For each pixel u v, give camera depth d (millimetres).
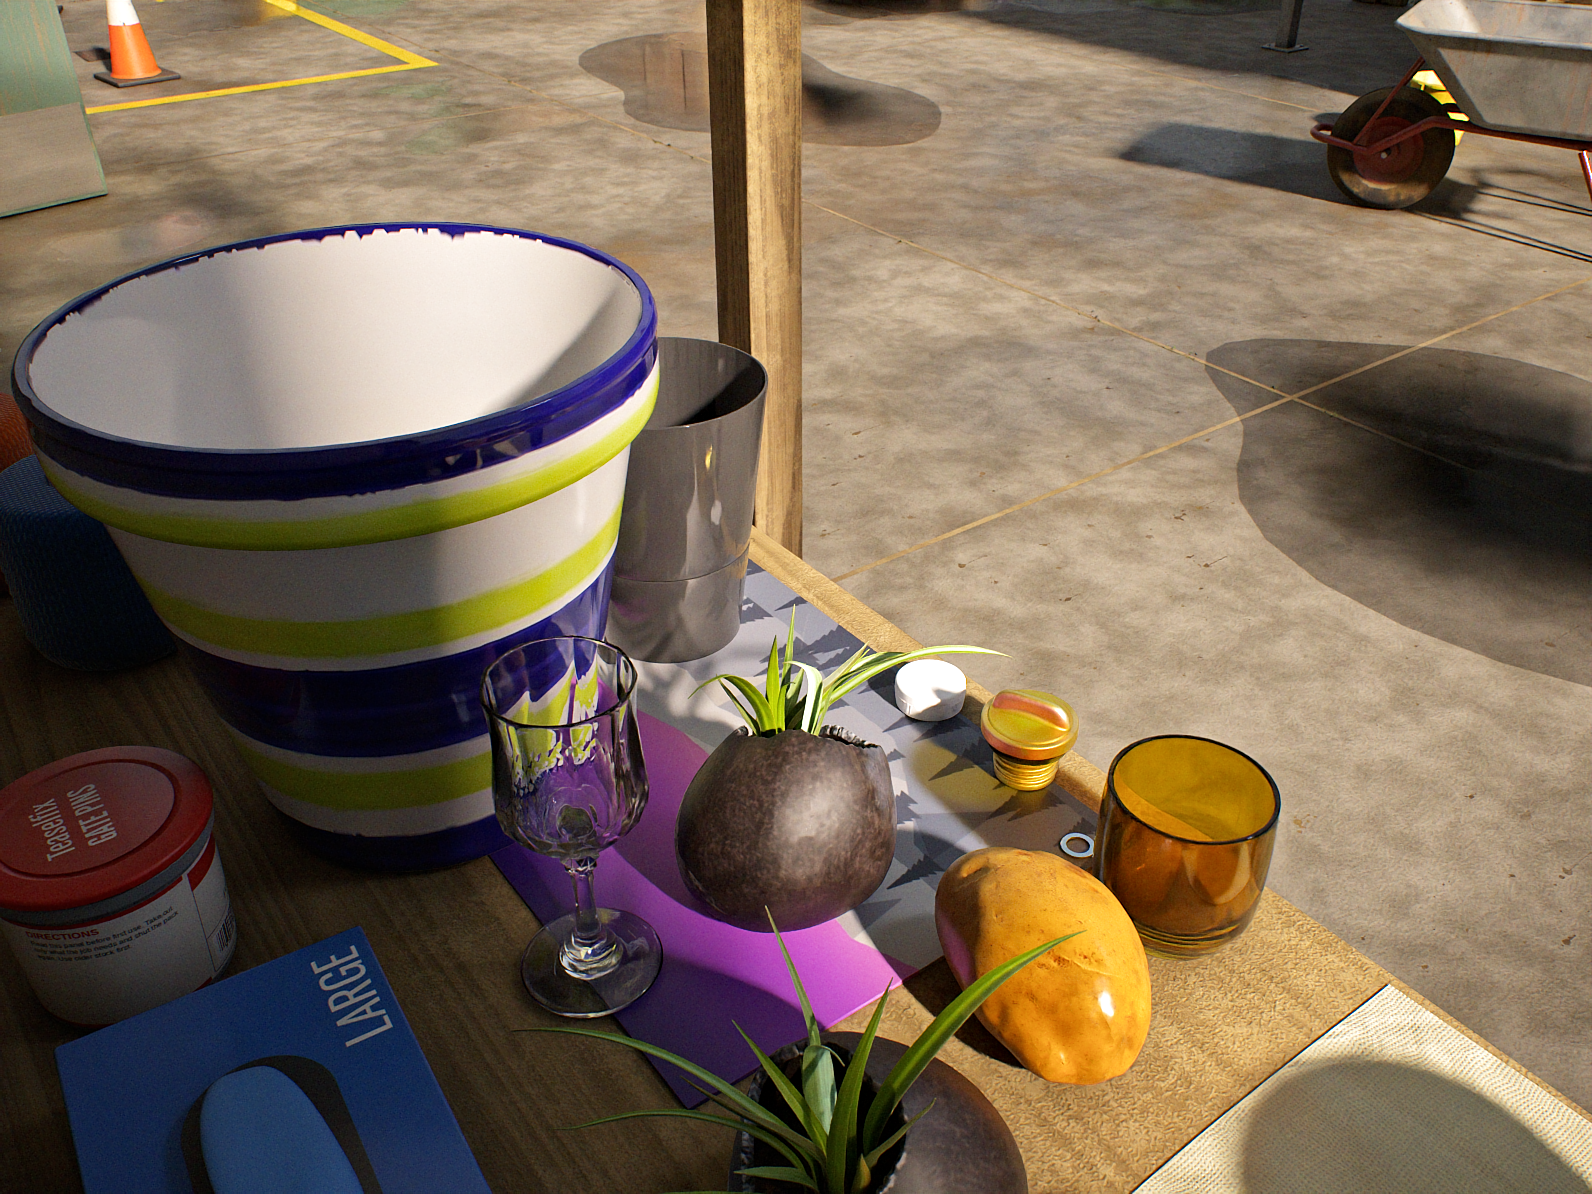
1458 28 4368
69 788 614
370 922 670
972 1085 506
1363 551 2671
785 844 615
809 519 2782
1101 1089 588
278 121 5490
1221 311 3737
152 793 611
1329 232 4298
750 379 822
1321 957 650
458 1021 619
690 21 7235
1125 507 2821
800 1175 466
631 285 662
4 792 613
